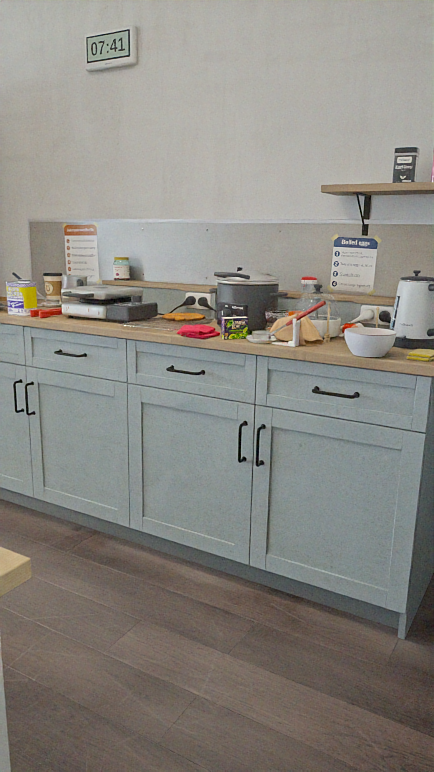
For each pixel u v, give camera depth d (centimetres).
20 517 269.4
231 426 206.5
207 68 243.3
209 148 250.1
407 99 208.6
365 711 162.3
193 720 158.1
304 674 175.7
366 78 213.9
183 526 226.6
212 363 205.1
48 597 210.4
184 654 183.1
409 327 191.0
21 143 301.1
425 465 179.5
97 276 293.5
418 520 182.7
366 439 182.1
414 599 198.2
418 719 160.0
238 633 193.3
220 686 170.3
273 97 232.1
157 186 266.5
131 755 147.1
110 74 266.8
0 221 319.7
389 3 205.3
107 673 174.5
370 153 218.5
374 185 203.2
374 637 192.7
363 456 184.5
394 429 177.1
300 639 191.0
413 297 189.5
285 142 233.4
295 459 196.6
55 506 269.3
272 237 243.8
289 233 239.8
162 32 250.0
